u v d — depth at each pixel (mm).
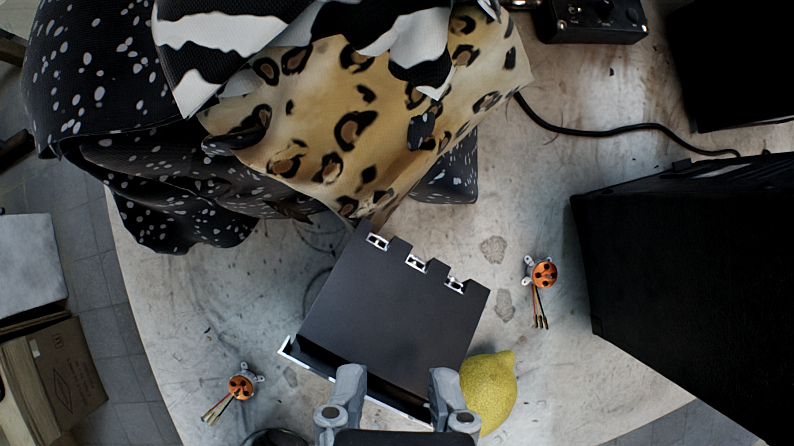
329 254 375
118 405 1190
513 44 216
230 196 274
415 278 222
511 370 343
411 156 234
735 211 157
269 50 187
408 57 190
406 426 393
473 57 205
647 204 241
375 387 224
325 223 373
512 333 389
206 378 381
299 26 174
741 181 182
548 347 392
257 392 384
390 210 274
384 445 73
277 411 386
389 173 229
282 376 383
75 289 1150
